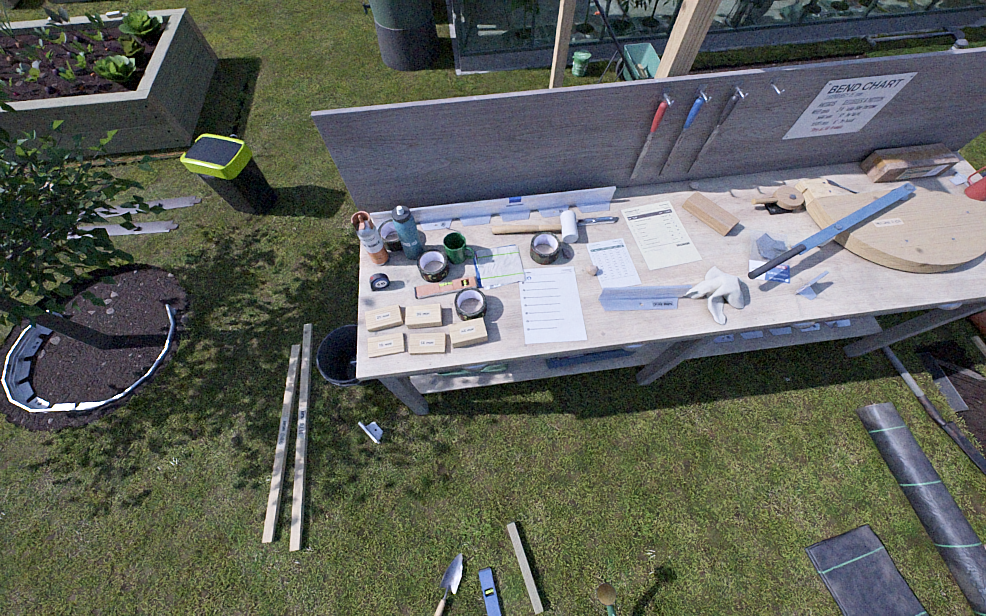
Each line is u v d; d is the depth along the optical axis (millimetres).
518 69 3276
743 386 2018
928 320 1690
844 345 2115
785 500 1770
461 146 1236
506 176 1382
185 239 2505
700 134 1323
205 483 1838
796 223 1429
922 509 1676
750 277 1228
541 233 1352
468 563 1679
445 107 1105
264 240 2493
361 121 1110
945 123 1432
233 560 1690
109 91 2665
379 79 3250
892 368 2052
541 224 1442
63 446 1920
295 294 2306
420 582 1650
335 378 1860
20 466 1884
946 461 1841
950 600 1598
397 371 1188
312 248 2456
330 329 2191
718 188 1512
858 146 1483
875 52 3338
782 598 1609
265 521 1736
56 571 1683
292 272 2378
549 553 1692
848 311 1262
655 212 1459
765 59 3309
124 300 2385
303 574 1668
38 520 1772
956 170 1540
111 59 2633
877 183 1513
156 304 2369
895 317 2188
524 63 3292
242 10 3778
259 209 2532
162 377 2081
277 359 2120
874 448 1871
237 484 1834
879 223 1346
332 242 2479
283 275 2369
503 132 1209
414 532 1735
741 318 1255
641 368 2070
